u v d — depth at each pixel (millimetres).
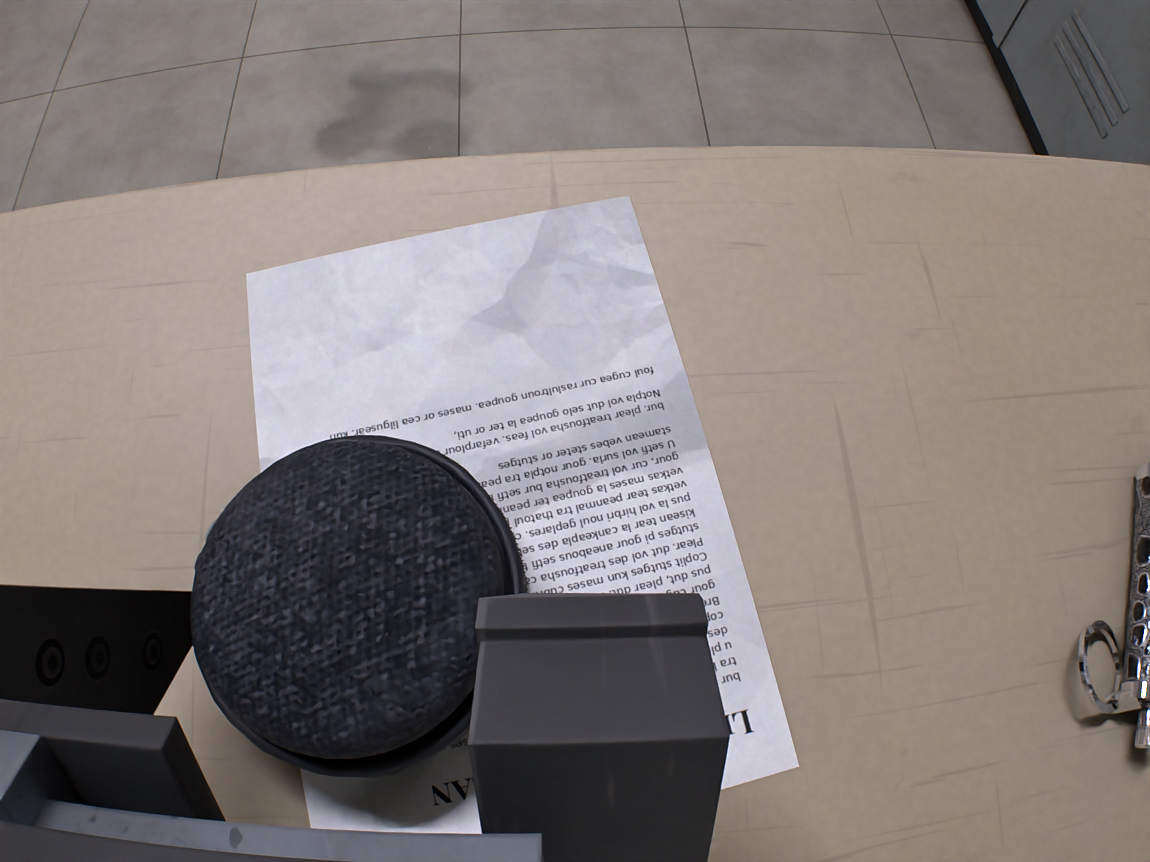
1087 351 228
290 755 155
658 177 246
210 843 59
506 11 1276
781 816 181
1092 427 219
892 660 194
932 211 245
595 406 217
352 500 160
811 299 231
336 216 239
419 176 244
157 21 1279
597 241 236
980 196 248
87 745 62
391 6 1280
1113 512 209
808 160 250
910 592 201
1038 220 245
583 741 68
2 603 103
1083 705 190
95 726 63
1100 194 251
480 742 68
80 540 201
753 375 222
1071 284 237
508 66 1227
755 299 231
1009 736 187
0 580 196
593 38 1254
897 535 206
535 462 211
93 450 210
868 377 223
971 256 239
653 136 1179
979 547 205
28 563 198
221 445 212
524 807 73
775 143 1181
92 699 126
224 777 181
